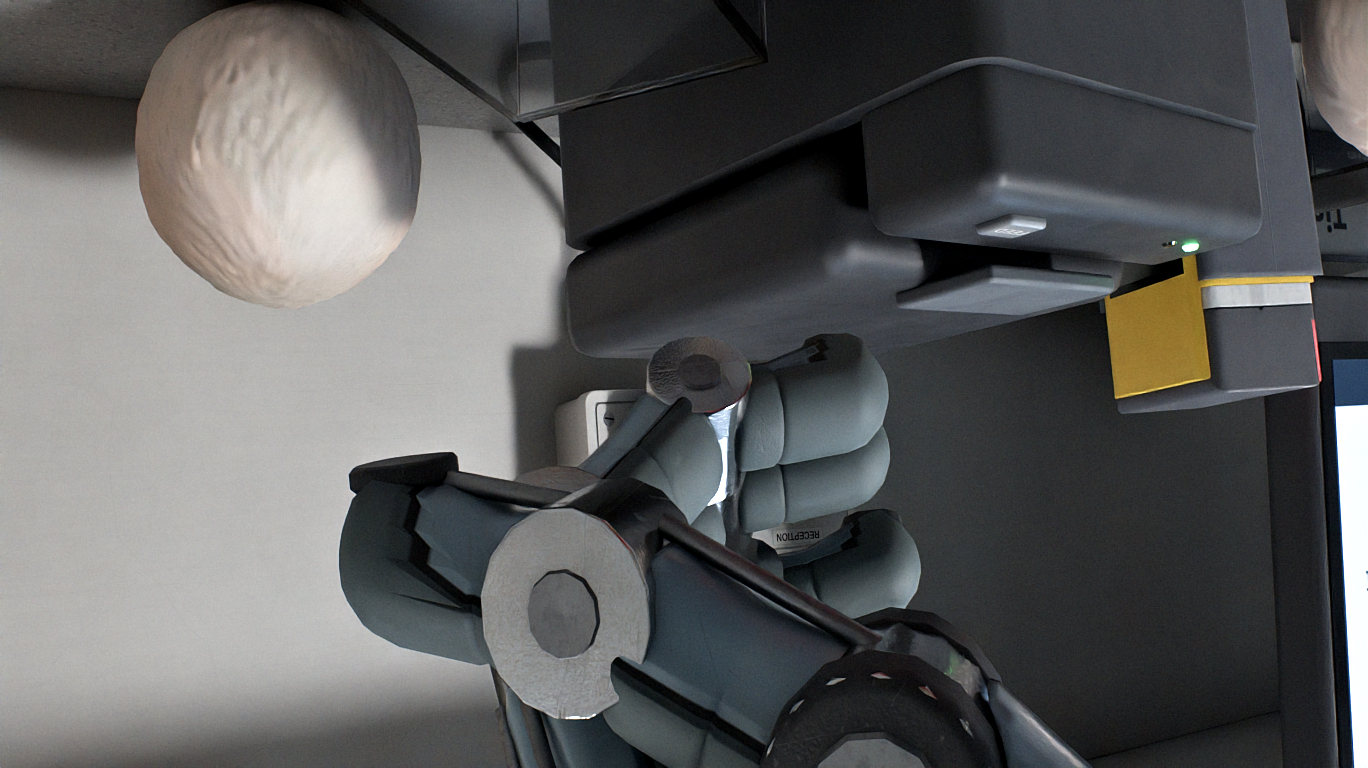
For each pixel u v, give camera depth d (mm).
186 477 546
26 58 499
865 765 113
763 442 183
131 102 553
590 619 122
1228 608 899
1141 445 872
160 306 549
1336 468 506
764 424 182
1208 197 355
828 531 674
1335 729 500
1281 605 516
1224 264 422
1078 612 820
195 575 543
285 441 570
